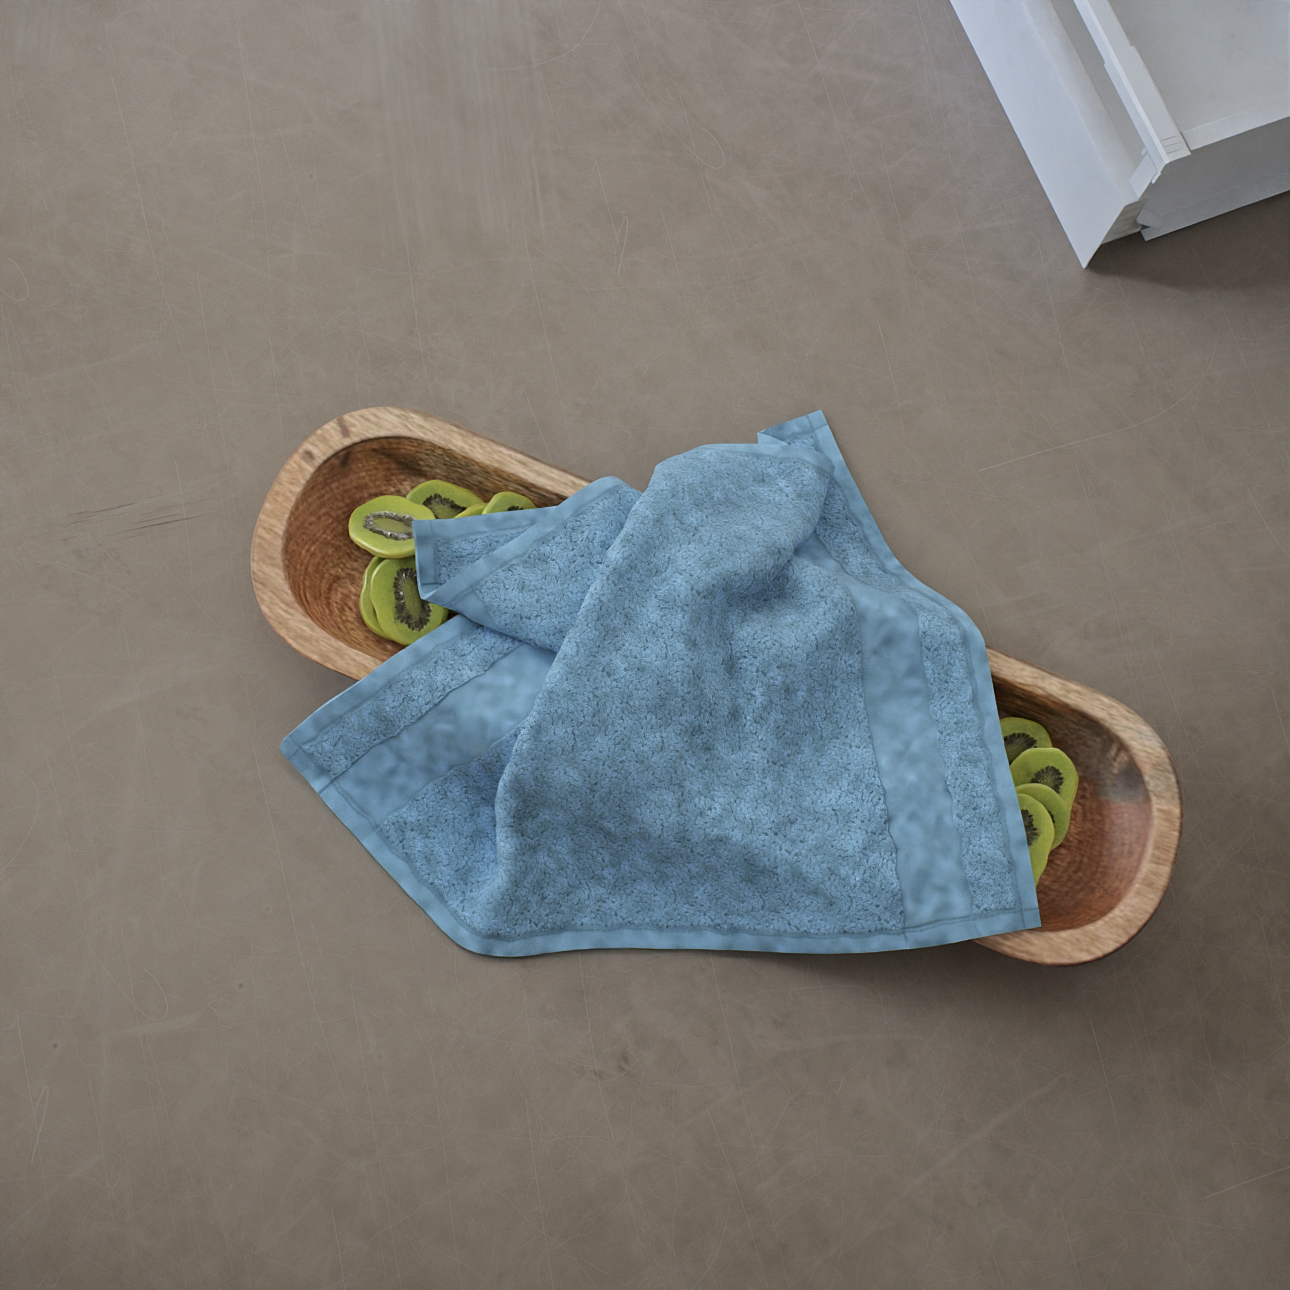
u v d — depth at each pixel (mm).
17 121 1463
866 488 1434
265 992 1313
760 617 1339
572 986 1328
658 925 1337
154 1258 1266
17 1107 1284
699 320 1459
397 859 1338
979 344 1469
